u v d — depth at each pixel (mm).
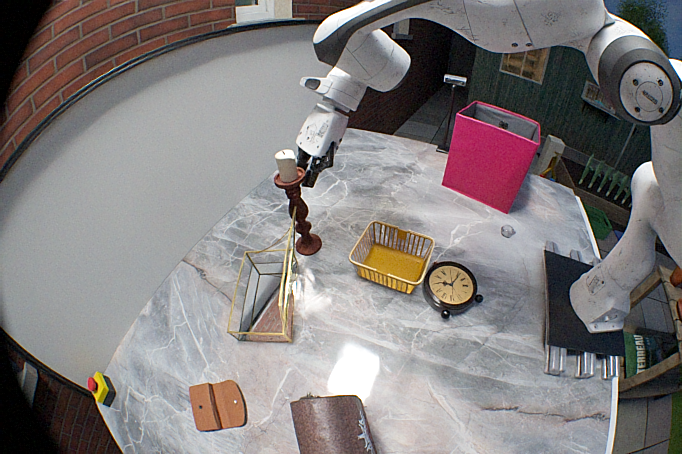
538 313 498
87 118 158
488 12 174
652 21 3568
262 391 348
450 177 816
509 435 298
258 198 764
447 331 475
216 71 466
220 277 526
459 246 653
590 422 269
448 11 191
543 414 317
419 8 199
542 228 723
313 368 401
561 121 3562
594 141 3435
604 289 372
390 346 449
